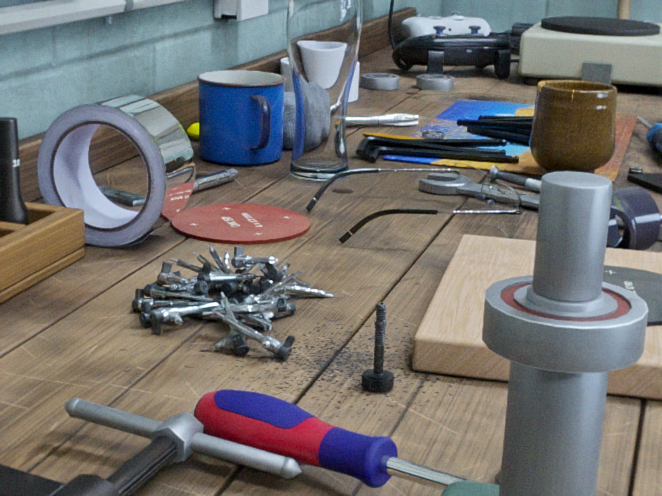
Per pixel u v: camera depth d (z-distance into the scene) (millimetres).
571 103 1103
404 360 695
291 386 653
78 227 846
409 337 731
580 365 367
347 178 1124
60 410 613
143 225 870
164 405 623
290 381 659
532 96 1617
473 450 586
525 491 394
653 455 587
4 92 977
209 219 959
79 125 865
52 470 551
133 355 687
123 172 1117
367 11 2001
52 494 476
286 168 1156
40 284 802
